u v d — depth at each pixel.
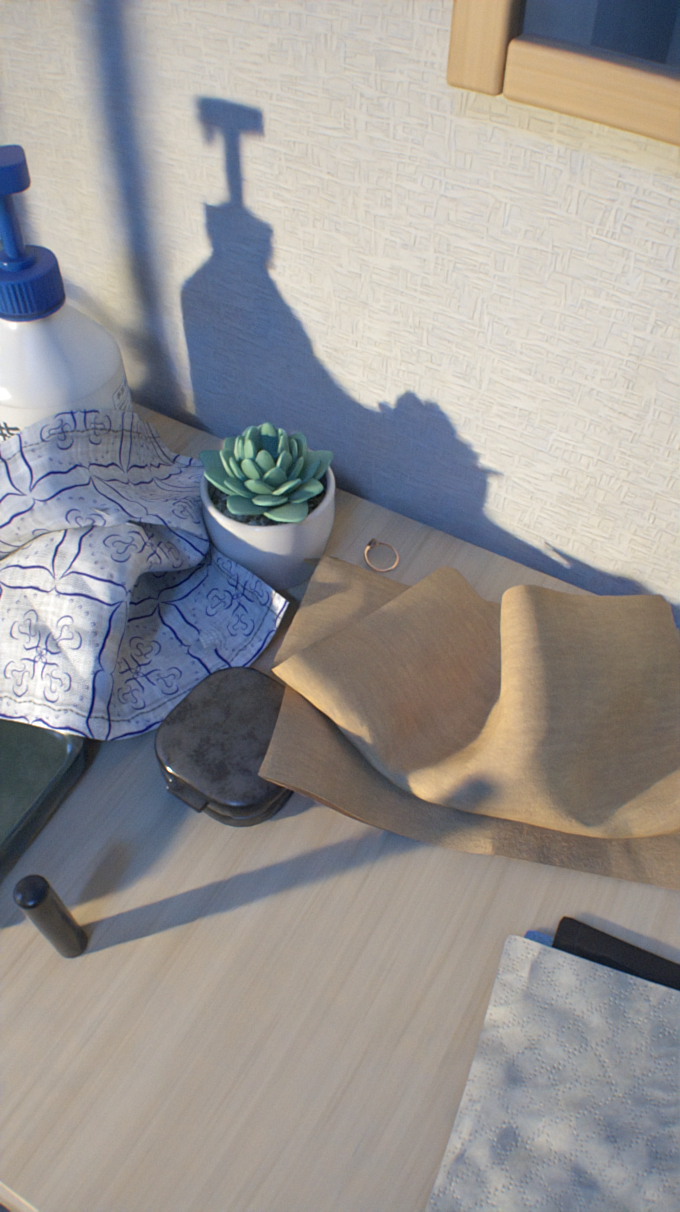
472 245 0.344
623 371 0.349
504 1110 0.276
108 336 0.390
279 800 0.338
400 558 0.441
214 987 0.304
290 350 0.438
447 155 0.323
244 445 0.377
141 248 0.441
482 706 0.377
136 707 0.370
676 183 0.286
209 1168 0.266
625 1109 0.275
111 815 0.345
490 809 0.332
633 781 0.348
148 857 0.334
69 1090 0.279
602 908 0.326
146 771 0.358
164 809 0.348
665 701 0.375
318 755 0.341
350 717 0.347
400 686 0.363
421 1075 0.287
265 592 0.391
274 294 0.417
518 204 0.322
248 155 0.368
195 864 0.333
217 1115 0.277
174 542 0.398
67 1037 0.291
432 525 0.474
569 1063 0.286
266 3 0.311
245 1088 0.283
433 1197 0.258
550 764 0.327
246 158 0.370
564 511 0.418
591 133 0.289
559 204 0.314
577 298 0.337
